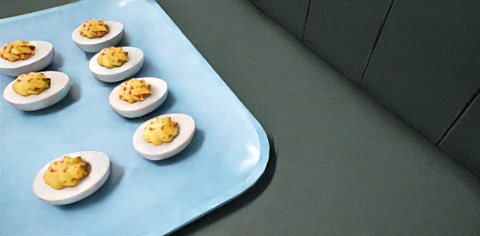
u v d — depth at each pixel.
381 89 0.363
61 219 0.284
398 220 0.286
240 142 0.326
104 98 0.372
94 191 0.288
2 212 0.286
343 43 0.382
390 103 0.360
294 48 0.434
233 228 0.281
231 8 0.494
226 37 0.450
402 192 0.303
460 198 0.300
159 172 0.311
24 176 0.310
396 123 0.353
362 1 0.339
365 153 0.329
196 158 0.321
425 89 0.320
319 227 0.282
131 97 0.335
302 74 0.403
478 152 0.304
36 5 0.496
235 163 0.311
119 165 0.317
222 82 0.365
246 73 0.404
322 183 0.308
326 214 0.289
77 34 0.411
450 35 0.282
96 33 0.402
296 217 0.287
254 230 0.280
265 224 0.283
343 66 0.396
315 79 0.397
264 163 0.298
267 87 0.389
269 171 0.316
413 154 0.329
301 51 0.430
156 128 0.303
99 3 0.470
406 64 0.326
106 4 0.473
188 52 0.402
